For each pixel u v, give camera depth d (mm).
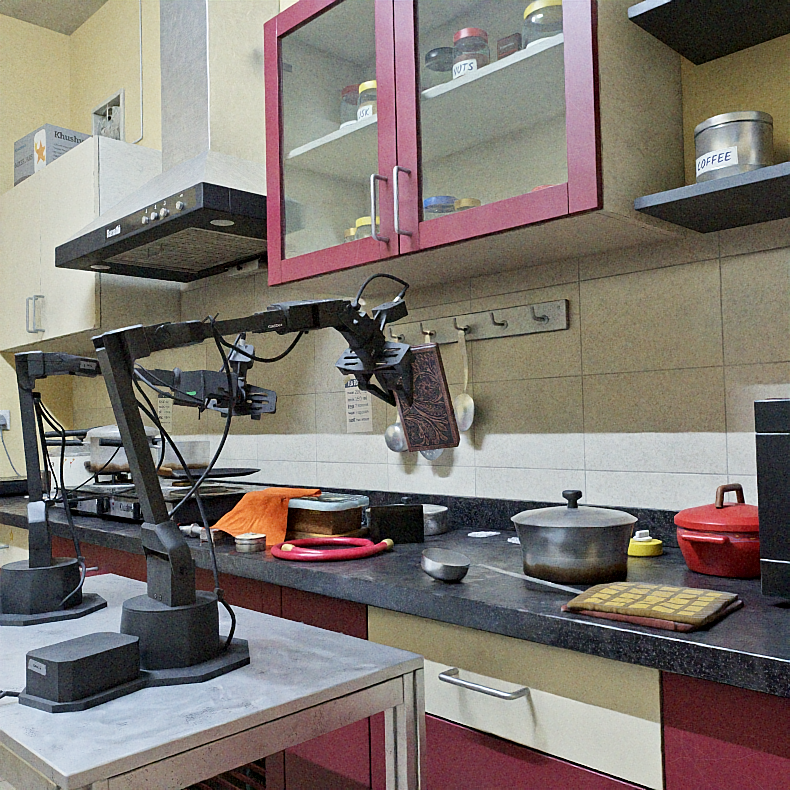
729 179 1181
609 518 1182
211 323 1075
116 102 3286
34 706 885
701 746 895
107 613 1333
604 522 1168
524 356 1764
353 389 2177
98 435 2330
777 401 1004
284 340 2409
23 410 1349
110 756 750
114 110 3310
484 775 1120
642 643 910
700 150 1307
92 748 770
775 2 1260
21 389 1349
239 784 1905
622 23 1353
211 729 819
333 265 1748
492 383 1829
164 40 2431
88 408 3426
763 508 1016
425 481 1980
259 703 884
